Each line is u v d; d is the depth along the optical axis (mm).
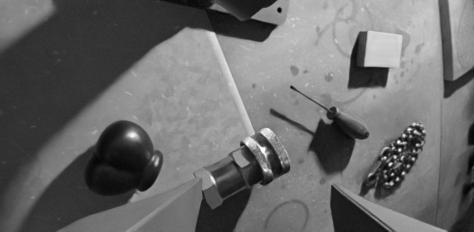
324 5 284
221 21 247
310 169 333
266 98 285
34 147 210
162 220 83
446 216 539
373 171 372
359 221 88
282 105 294
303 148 320
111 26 212
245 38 260
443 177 483
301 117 308
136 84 231
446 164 476
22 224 218
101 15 207
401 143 378
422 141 419
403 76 361
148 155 215
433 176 464
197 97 255
